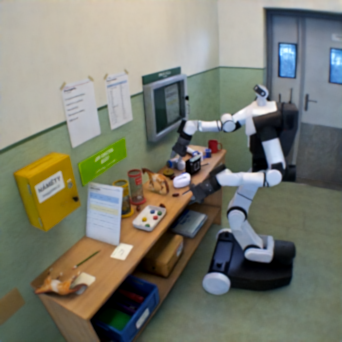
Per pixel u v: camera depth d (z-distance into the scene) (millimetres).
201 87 2586
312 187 3183
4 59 848
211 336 1605
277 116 1285
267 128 1313
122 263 1225
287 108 1428
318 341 1414
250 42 2703
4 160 939
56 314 1149
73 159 1278
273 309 1737
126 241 1366
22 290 1068
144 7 1549
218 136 3317
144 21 1581
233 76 2960
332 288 1795
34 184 959
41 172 982
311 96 2935
